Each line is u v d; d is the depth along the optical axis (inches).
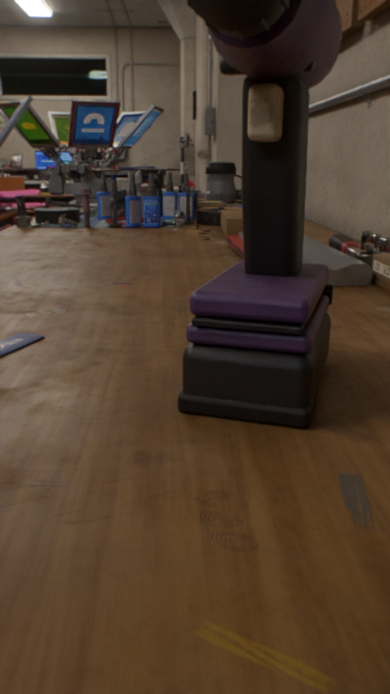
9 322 20.77
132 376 15.62
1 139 179.45
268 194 13.37
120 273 29.88
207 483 10.45
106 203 56.44
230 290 12.77
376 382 15.27
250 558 8.48
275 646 6.95
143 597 7.72
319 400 14.11
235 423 12.85
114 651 6.87
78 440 12.04
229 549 8.68
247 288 12.98
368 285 27.24
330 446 11.83
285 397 12.52
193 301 12.69
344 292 25.76
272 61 11.24
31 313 22.00
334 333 19.61
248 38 10.40
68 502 9.85
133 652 6.85
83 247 38.77
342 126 47.29
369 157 41.05
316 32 11.18
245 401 12.83
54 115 303.92
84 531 9.09
